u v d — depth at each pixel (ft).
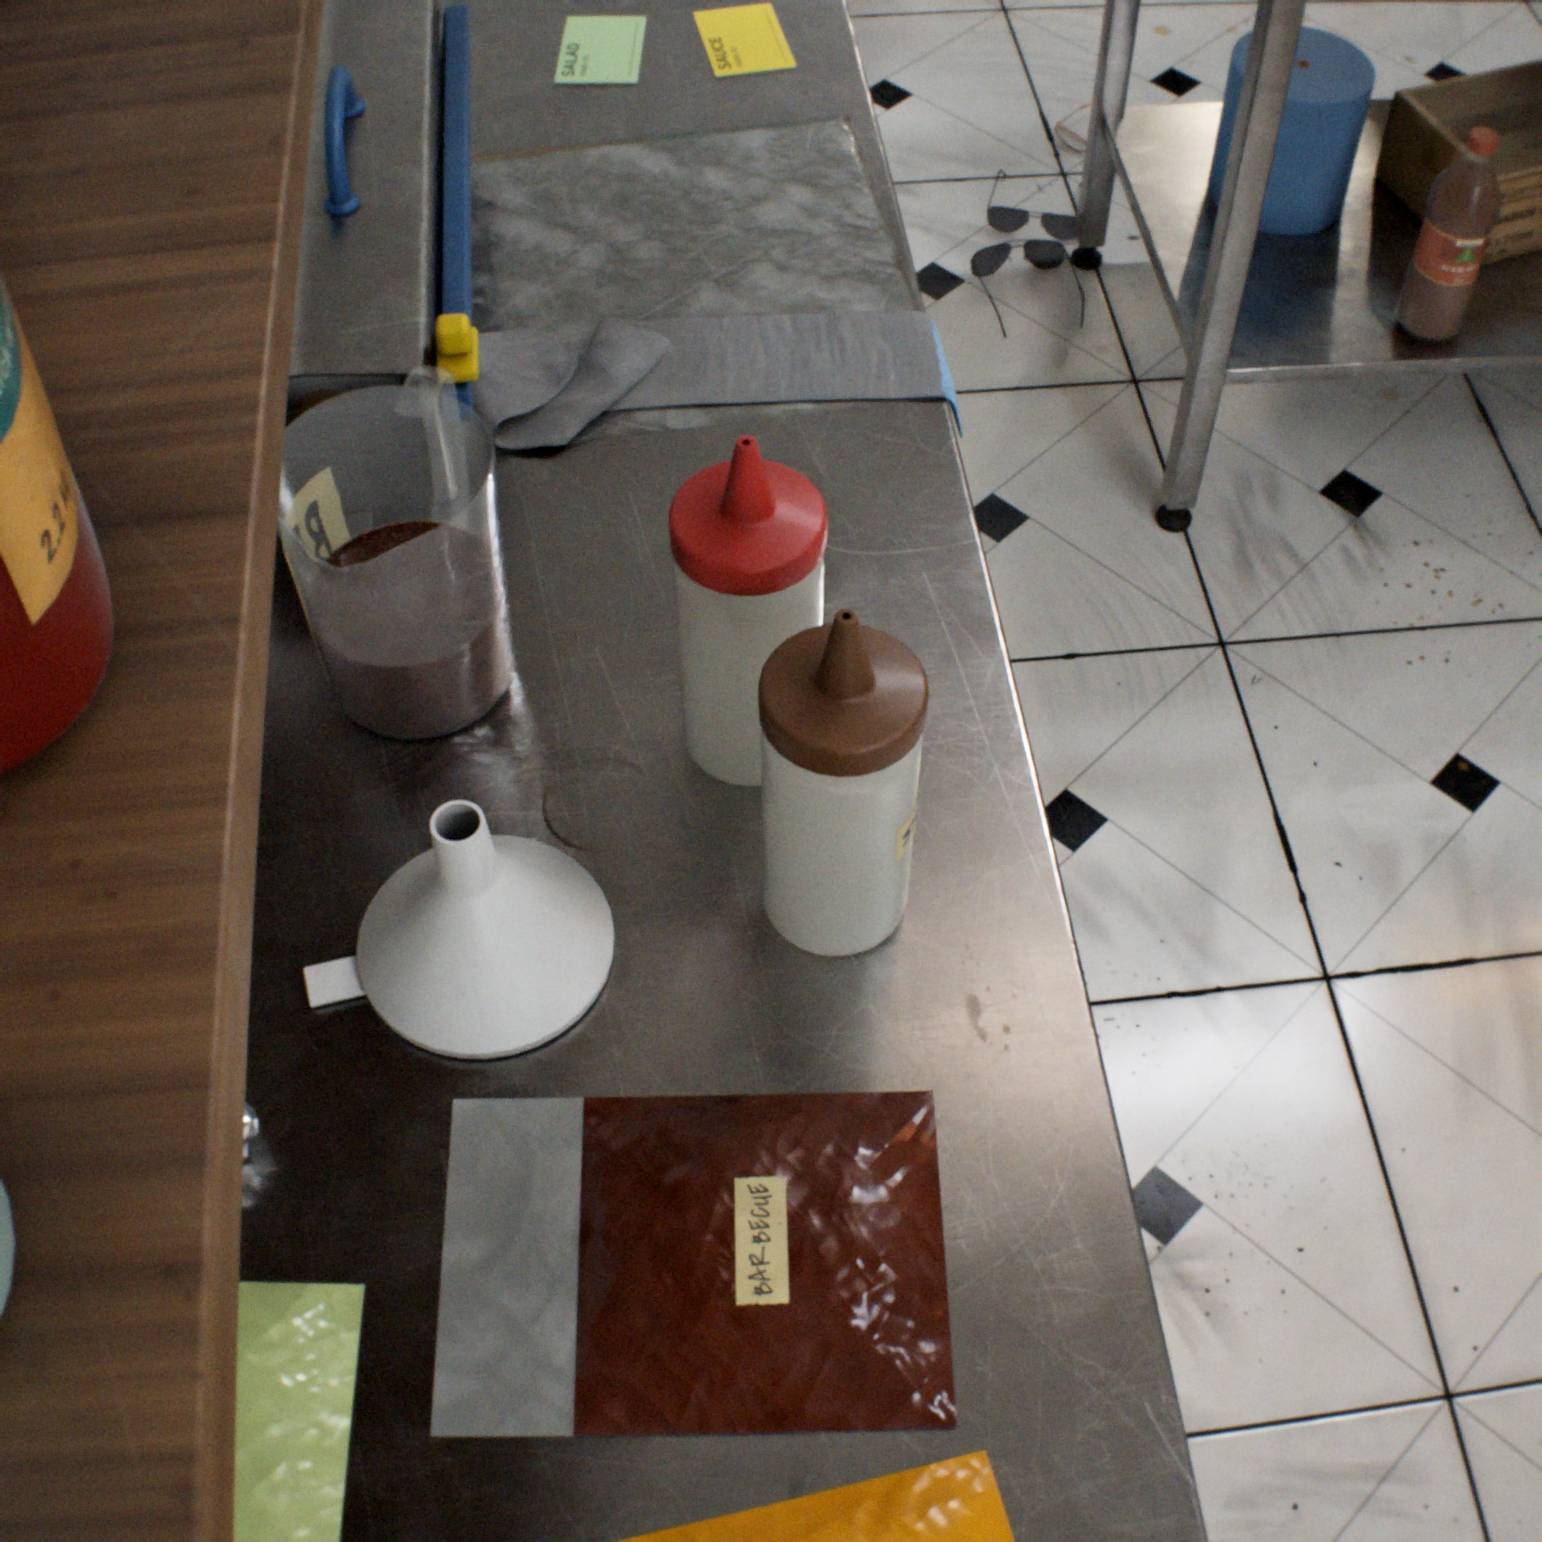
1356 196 7.701
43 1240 1.067
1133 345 8.350
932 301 8.517
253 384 1.488
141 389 1.487
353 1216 2.821
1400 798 6.907
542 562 3.592
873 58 9.670
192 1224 1.075
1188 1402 5.599
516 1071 2.966
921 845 3.216
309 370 3.375
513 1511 2.563
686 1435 2.628
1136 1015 6.384
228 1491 1.034
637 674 3.433
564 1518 2.558
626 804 3.265
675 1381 2.638
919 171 9.091
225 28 1.796
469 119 4.030
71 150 1.681
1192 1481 2.585
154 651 1.327
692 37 4.636
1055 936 3.110
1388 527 7.709
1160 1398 2.656
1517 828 6.827
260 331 1.526
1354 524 7.717
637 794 3.278
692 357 3.916
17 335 1.148
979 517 7.728
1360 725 7.106
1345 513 7.754
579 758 3.323
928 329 3.970
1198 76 9.606
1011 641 7.343
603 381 3.814
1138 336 8.386
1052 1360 2.691
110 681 1.311
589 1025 3.015
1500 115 7.358
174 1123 1.112
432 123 3.875
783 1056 2.983
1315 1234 5.913
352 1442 2.617
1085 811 6.875
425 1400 2.655
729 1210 2.761
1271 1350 5.691
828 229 4.178
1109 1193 2.844
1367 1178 6.024
